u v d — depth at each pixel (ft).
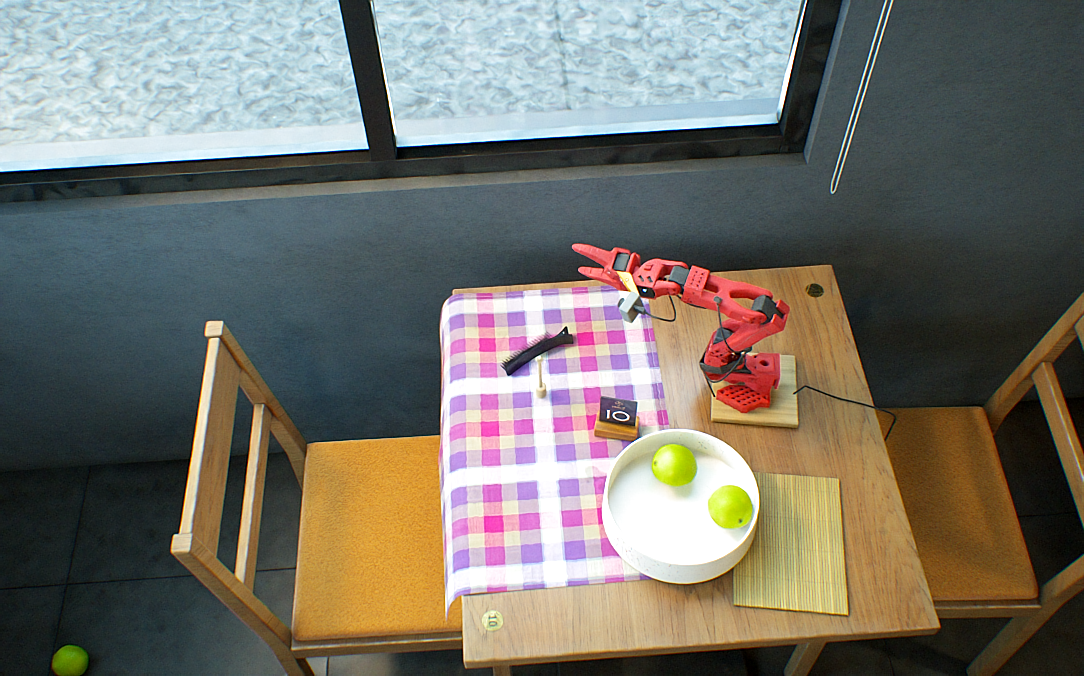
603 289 6.396
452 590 5.361
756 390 5.826
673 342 6.160
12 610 7.844
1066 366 8.323
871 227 6.787
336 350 7.488
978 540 6.379
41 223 6.246
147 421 8.075
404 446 6.843
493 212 6.432
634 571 5.334
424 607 6.205
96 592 7.913
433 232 6.543
